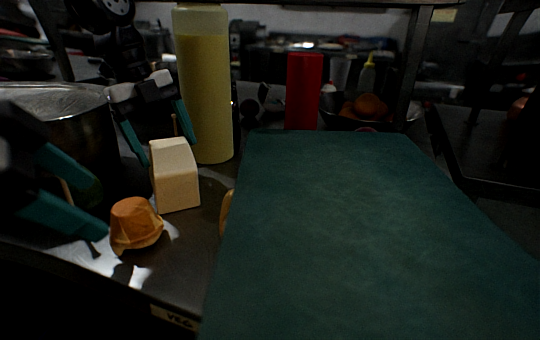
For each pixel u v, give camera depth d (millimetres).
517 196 636
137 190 569
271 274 248
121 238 407
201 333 201
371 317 215
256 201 342
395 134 548
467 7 2278
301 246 278
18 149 268
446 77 2555
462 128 945
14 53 1288
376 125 755
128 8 462
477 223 317
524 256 277
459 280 248
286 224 306
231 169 655
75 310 863
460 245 286
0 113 258
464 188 669
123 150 725
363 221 315
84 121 518
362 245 282
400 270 256
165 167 488
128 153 711
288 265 257
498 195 649
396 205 343
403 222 316
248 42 3176
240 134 790
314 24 3254
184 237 457
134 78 486
